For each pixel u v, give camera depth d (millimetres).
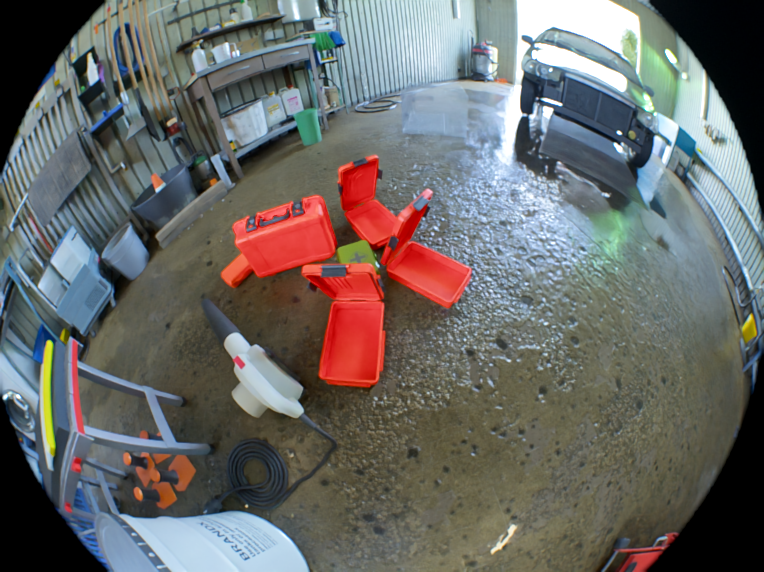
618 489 249
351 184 851
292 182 1262
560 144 1456
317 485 436
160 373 628
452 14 2461
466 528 335
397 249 784
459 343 625
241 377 448
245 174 1483
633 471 258
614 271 683
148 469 391
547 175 1120
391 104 2155
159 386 597
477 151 1311
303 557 302
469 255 802
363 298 683
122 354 681
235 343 505
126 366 644
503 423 480
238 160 1710
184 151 1264
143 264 1018
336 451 488
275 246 726
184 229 1182
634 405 385
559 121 1975
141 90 685
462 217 927
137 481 350
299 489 430
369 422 527
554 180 1087
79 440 103
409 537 341
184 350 685
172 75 814
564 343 568
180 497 364
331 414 546
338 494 422
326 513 391
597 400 444
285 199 1156
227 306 783
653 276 626
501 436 461
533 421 466
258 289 813
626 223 844
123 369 634
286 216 676
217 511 351
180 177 1061
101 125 464
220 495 398
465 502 378
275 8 982
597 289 651
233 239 1018
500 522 324
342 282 594
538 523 291
